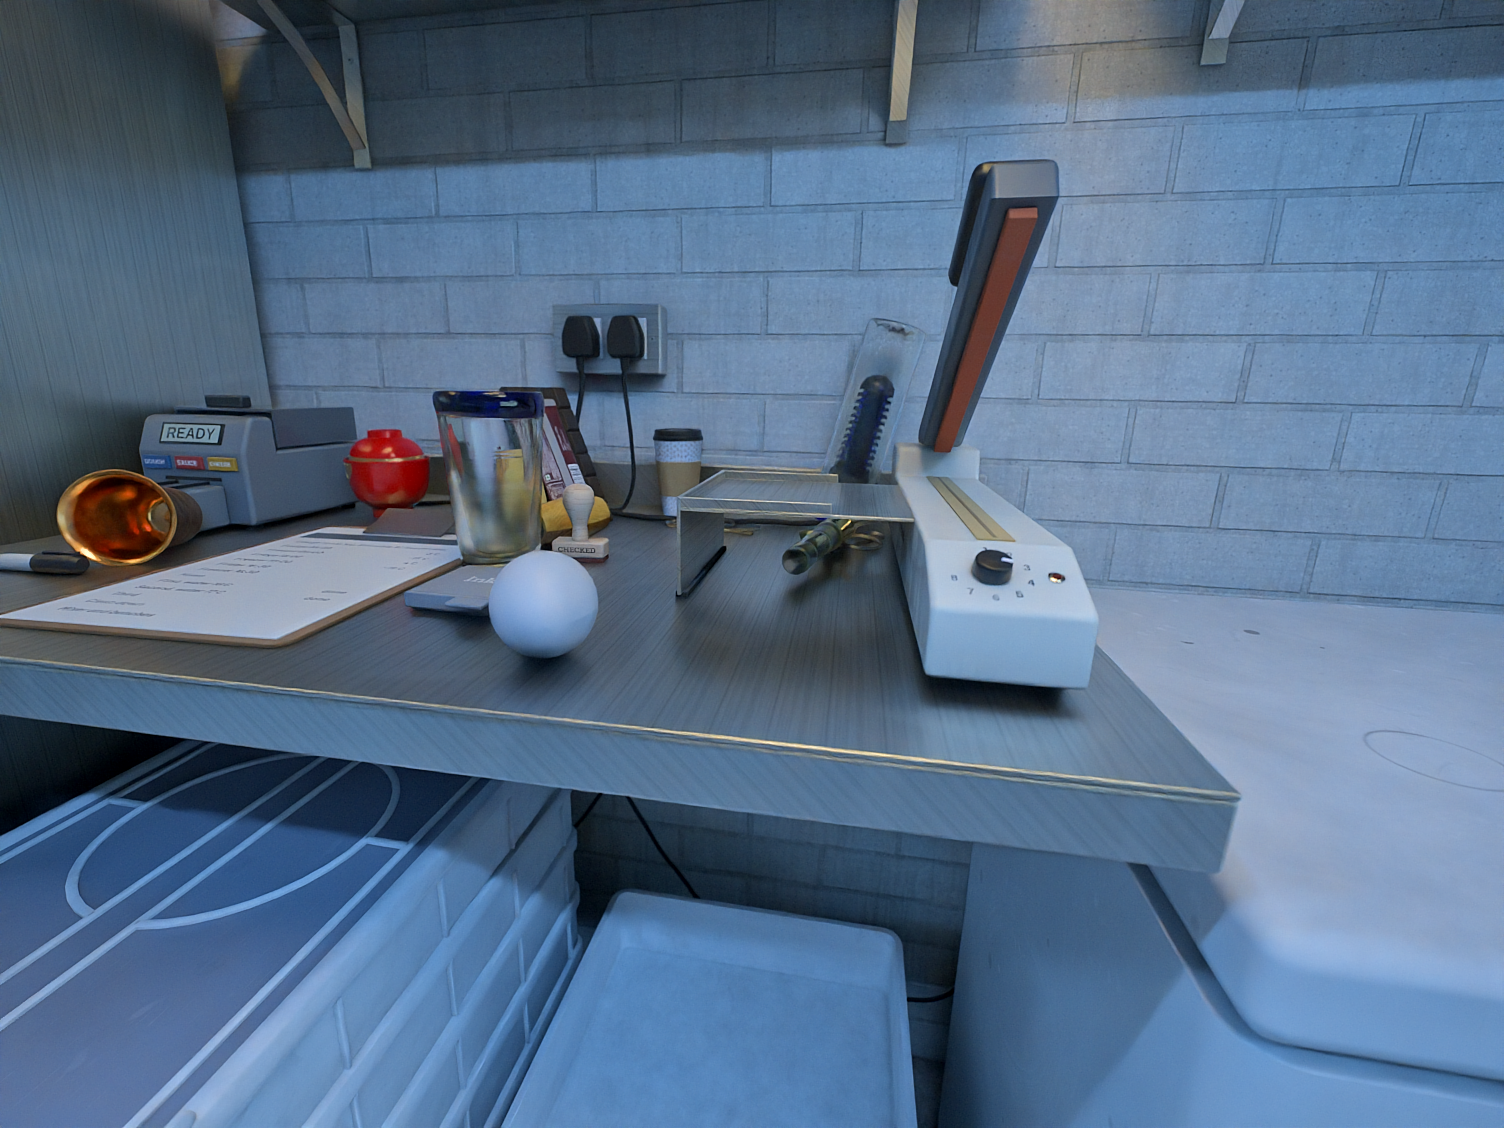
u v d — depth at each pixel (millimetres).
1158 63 696
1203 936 308
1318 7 661
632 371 842
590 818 1070
